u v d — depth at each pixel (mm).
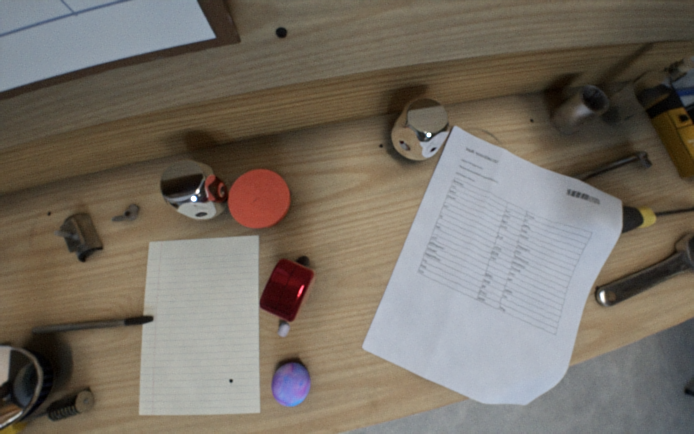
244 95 237
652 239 288
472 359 255
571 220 274
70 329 247
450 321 262
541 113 326
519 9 179
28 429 229
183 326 258
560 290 272
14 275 266
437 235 285
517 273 276
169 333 256
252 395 244
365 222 288
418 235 285
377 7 160
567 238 276
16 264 269
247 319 261
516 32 201
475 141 312
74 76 135
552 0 174
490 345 258
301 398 219
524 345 258
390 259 278
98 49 123
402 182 300
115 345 252
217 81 191
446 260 278
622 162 297
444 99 312
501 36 203
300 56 186
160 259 274
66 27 108
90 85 165
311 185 297
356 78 247
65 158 257
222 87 198
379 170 303
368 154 307
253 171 262
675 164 312
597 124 325
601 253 261
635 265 280
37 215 283
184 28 126
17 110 165
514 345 258
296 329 260
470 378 250
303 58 188
